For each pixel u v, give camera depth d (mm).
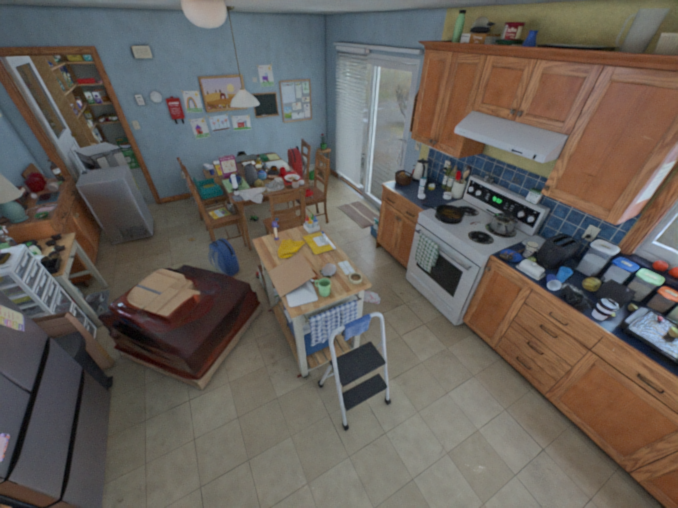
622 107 1541
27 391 1417
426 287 2914
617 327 1682
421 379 2366
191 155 4466
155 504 1732
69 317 2038
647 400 1589
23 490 1237
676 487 1596
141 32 3461
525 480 1843
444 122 2584
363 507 1731
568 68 1687
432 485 1818
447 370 2431
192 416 2124
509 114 2058
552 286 1941
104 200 3419
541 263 2097
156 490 1784
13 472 1196
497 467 1897
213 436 2022
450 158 3010
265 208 4556
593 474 1872
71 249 2584
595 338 1732
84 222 3398
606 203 1723
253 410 2161
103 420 1955
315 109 4990
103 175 3431
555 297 1866
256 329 2738
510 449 1979
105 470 1861
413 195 2980
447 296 2697
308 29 4271
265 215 4387
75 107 4659
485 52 2078
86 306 2573
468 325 2789
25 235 2629
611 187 1680
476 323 2583
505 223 2354
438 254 2637
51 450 1431
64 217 2877
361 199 4828
